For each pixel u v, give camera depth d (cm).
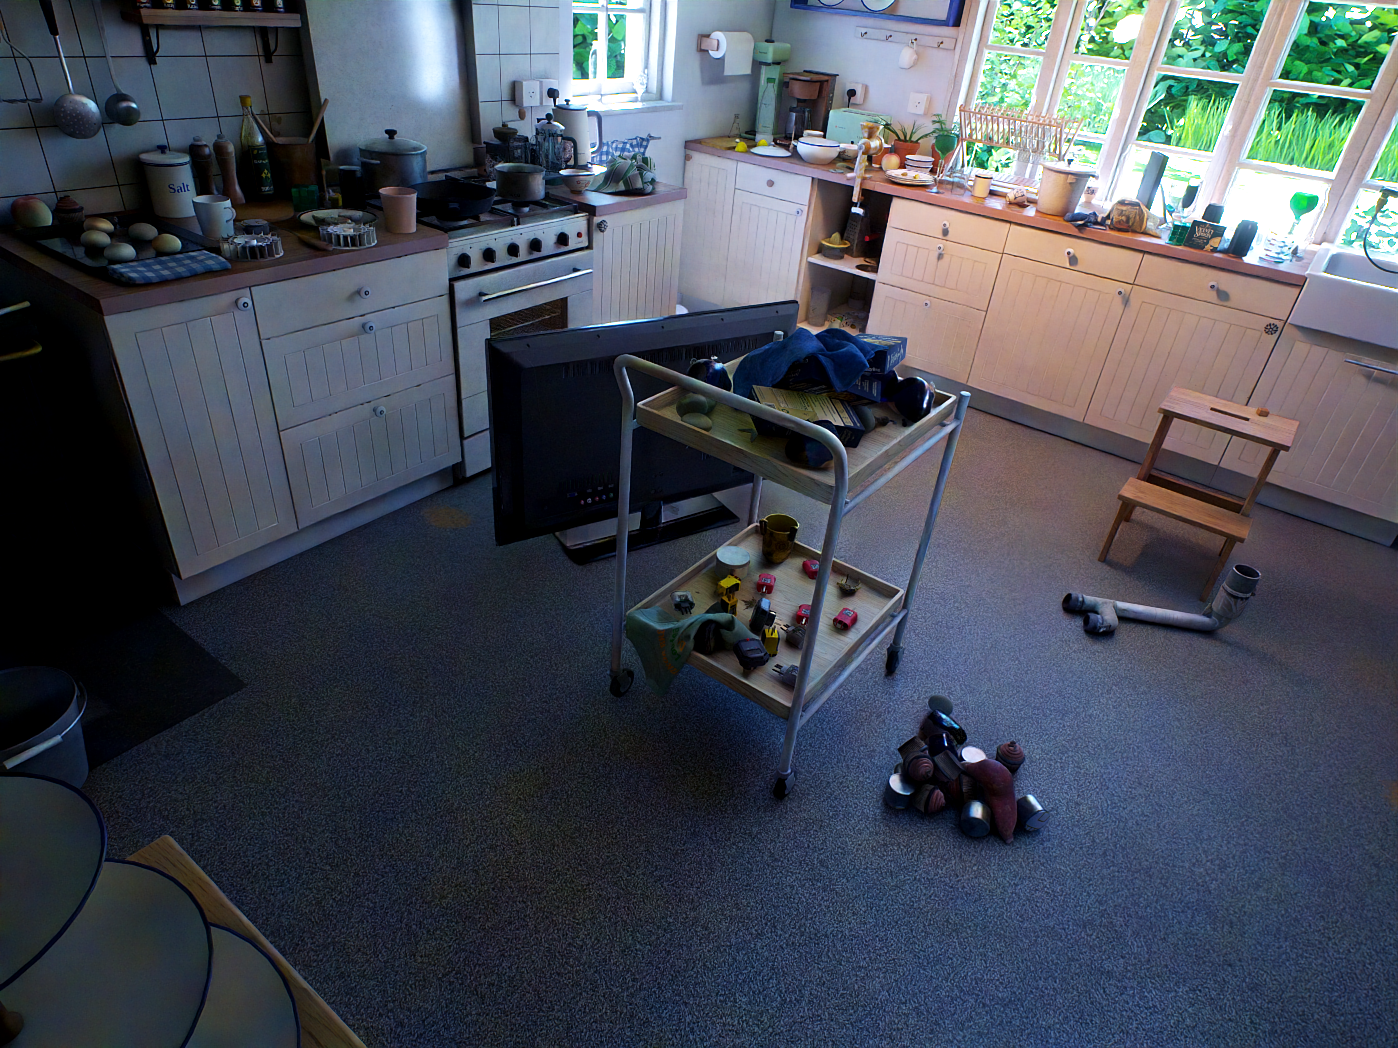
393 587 238.7
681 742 199.7
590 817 180.0
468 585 242.3
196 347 196.7
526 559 255.1
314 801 177.5
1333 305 280.7
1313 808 199.1
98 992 48.1
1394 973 165.5
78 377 202.3
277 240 207.9
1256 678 237.3
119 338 183.0
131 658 207.0
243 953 61.0
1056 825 188.6
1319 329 285.5
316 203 244.4
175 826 169.9
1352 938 171.2
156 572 225.7
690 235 425.9
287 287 208.6
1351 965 166.2
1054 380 347.6
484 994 147.6
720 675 183.1
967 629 244.8
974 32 369.8
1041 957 162.1
